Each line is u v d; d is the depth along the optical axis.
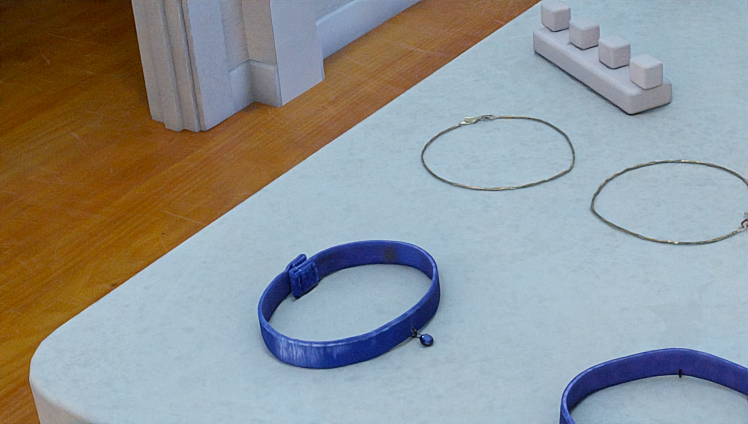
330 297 0.524
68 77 2.565
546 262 0.532
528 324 0.500
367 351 0.488
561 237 0.545
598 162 0.591
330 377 0.483
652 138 0.605
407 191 0.584
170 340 0.508
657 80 0.618
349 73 2.481
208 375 0.489
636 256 0.530
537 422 0.455
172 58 2.292
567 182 0.580
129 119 2.401
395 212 0.570
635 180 0.577
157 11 2.246
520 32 0.705
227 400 0.477
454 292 0.520
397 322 0.489
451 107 0.643
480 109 0.639
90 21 2.778
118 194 2.187
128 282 0.543
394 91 2.408
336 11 2.539
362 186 0.590
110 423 0.472
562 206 0.564
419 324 0.499
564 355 0.483
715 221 0.546
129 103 2.453
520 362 0.482
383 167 0.602
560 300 0.510
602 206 0.562
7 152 2.337
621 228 0.545
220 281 0.538
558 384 0.470
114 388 0.487
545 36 0.673
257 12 2.334
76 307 1.933
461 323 0.504
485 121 0.629
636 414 0.454
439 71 0.675
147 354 0.502
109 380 0.491
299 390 0.479
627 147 0.600
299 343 0.485
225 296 0.529
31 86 2.547
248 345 0.502
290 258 0.548
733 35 0.685
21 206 2.181
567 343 0.489
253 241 0.560
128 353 0.504
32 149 2.338
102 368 0.497
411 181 0.590
